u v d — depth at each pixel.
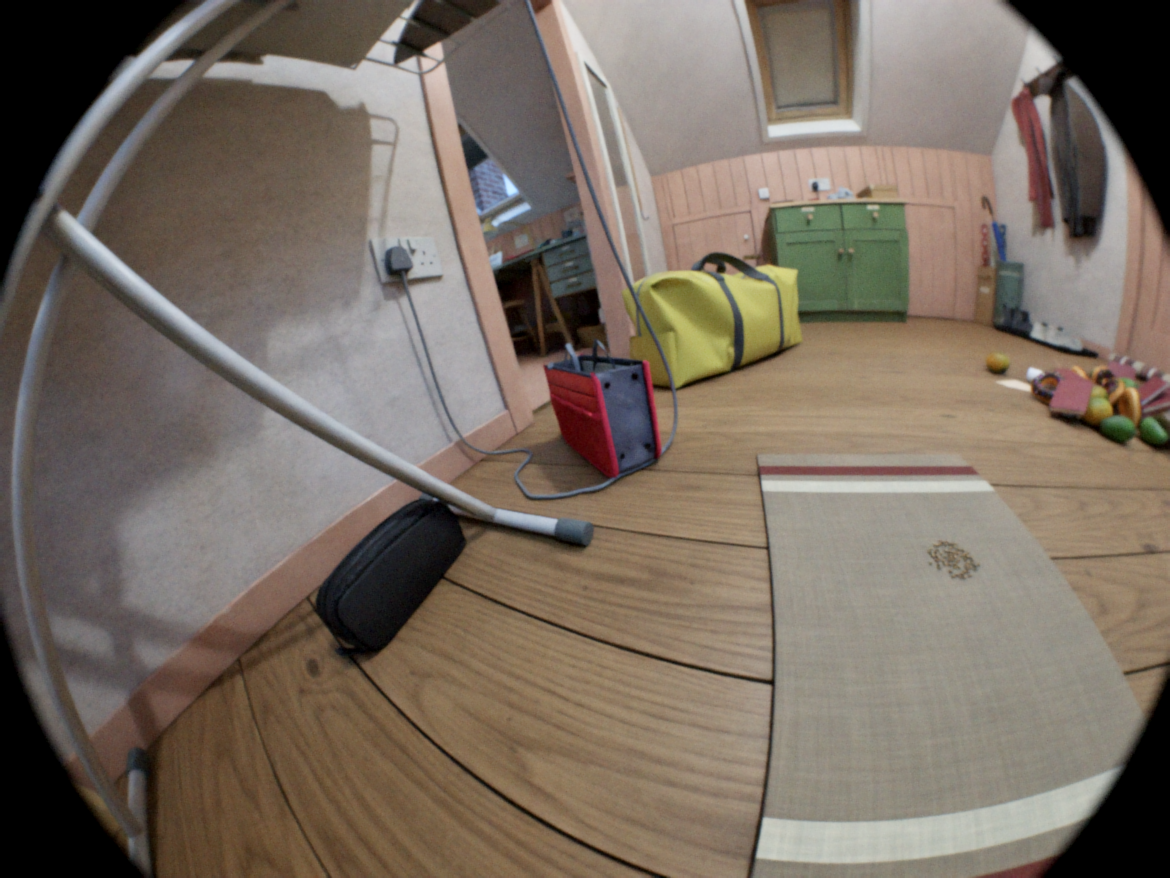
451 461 0.625
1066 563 0.112
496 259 2.615
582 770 0.159
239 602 0.265
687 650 0.228
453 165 0.523
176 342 0.125
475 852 0.108
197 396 0.229
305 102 0.224
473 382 0.680
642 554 0.340
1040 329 0.659
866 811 0.080
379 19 0.159
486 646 0.267
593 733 0.183
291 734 0.169
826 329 1.391
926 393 0.518
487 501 0.522
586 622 0.275
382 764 0.161
